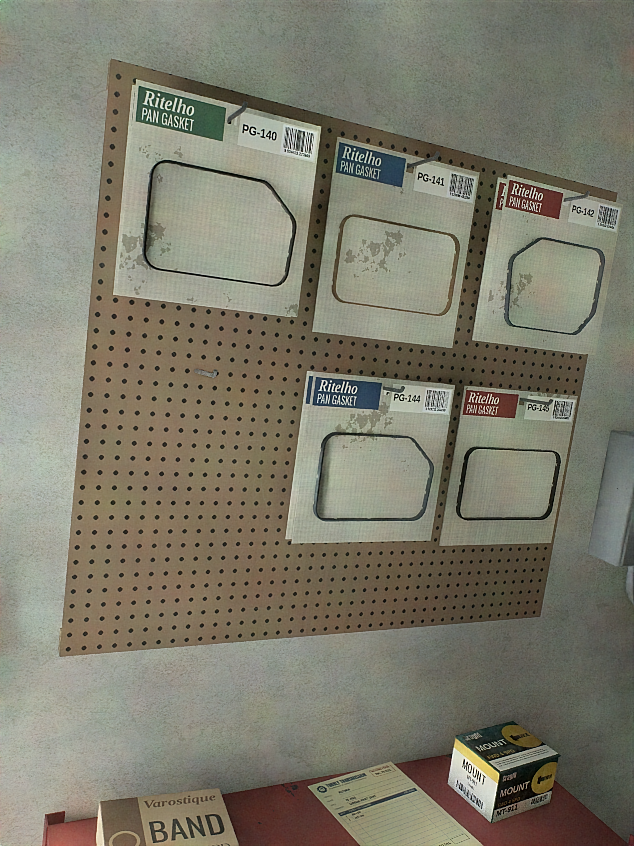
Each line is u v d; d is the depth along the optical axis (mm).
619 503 1674
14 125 1080
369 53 1292
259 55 1212
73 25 1088
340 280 1297
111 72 1099
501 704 1726
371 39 1289
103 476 1204
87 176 1134
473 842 1383
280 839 1326
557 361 1572
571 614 1770
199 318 1224
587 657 1823
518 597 1651
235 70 1200
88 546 1215
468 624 1636
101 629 1251
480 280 1450
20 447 1166
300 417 1337
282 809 1406
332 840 1341
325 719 1517
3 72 1061
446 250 1378
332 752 1540
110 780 1337
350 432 1330
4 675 1221
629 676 1905
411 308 1369
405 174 1313
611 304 1642
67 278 1149
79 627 1234
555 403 1562
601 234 1495
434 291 1384
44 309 1143
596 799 1940
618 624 1849
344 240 1286
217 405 1265
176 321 1209
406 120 1346
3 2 1046
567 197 1441
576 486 1699
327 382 1291
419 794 1503
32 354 1148
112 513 1222
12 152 1085
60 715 1274
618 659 1874
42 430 1175
